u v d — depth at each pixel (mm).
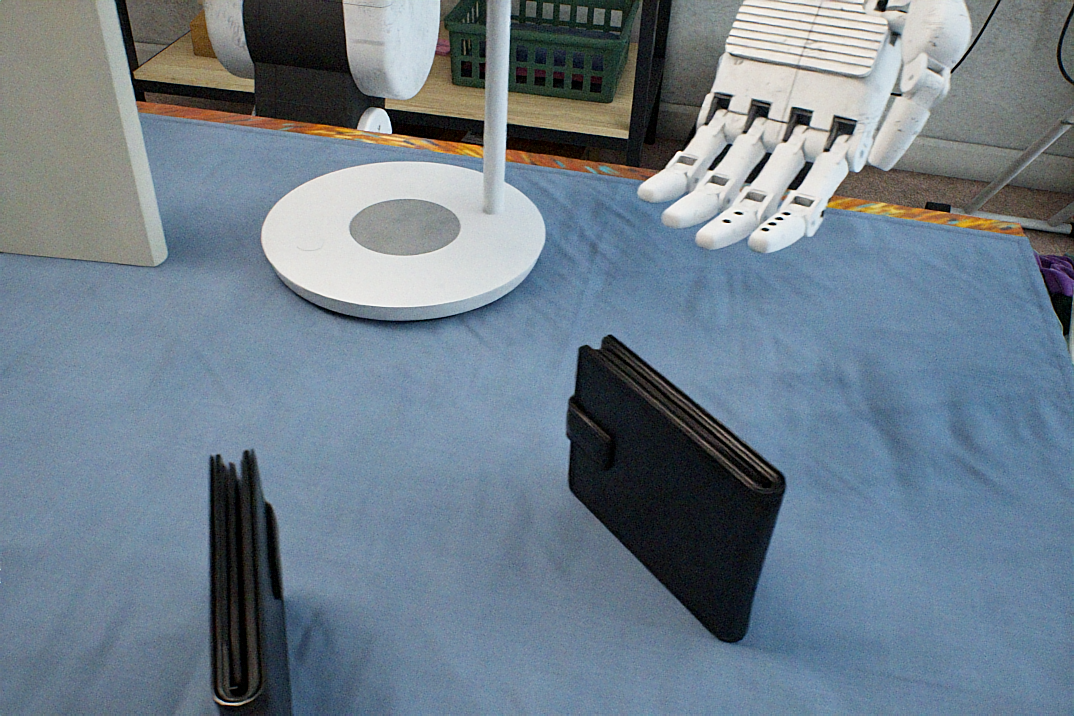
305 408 531
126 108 569
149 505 470
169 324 586
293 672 401
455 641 417
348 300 583
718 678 408
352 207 671
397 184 700
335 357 567
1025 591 450
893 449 524
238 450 503
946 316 627
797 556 462
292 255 619
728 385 562
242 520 346
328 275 603
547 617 429
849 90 417
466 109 2104
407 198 684
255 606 316
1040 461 521
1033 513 490
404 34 947
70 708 383
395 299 586
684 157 446
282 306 605
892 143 381
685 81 2535
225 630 309
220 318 593
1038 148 1877
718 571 404
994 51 2327
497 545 461
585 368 437
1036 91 2362
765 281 650
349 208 669
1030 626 434
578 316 610
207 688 393
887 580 453
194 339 575
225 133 792
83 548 447
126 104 568
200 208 696
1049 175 2467
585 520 475
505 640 419
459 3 2204
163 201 702
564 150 2255
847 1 423
